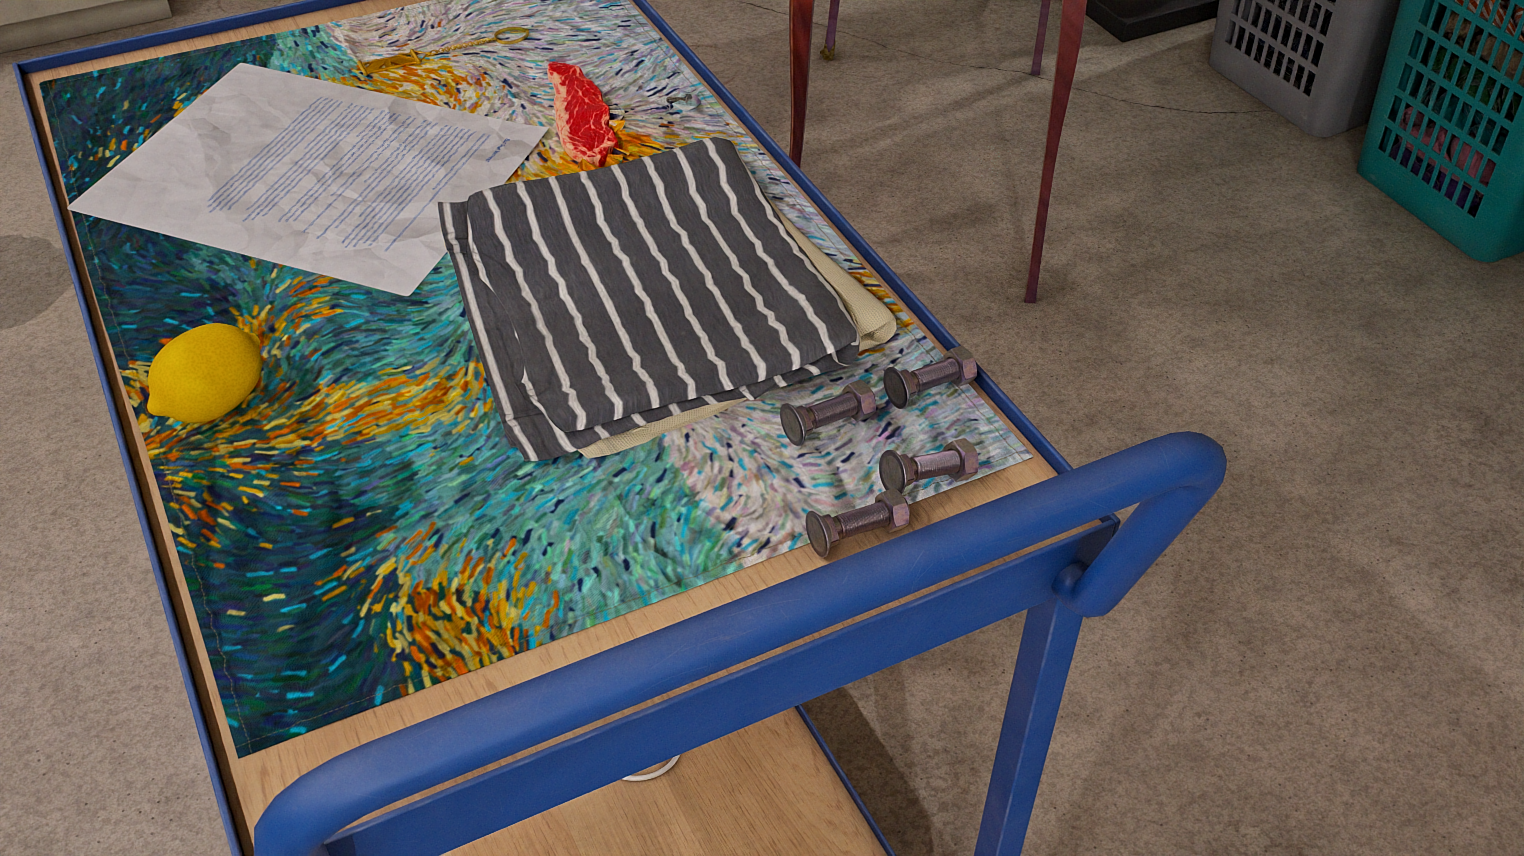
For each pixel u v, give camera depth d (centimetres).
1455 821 161.4
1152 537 74.0
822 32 282.4
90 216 104.8
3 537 189.3
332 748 73.5
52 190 105.6
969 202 243.1
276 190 107.2
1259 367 214.4
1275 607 182.6
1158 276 229.5
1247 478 198.4
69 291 224.9
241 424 89.8
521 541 83.2
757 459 88.0
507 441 88.9
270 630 78.6
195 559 82.1
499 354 94.1
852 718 170.4
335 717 74.7
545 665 77.2
